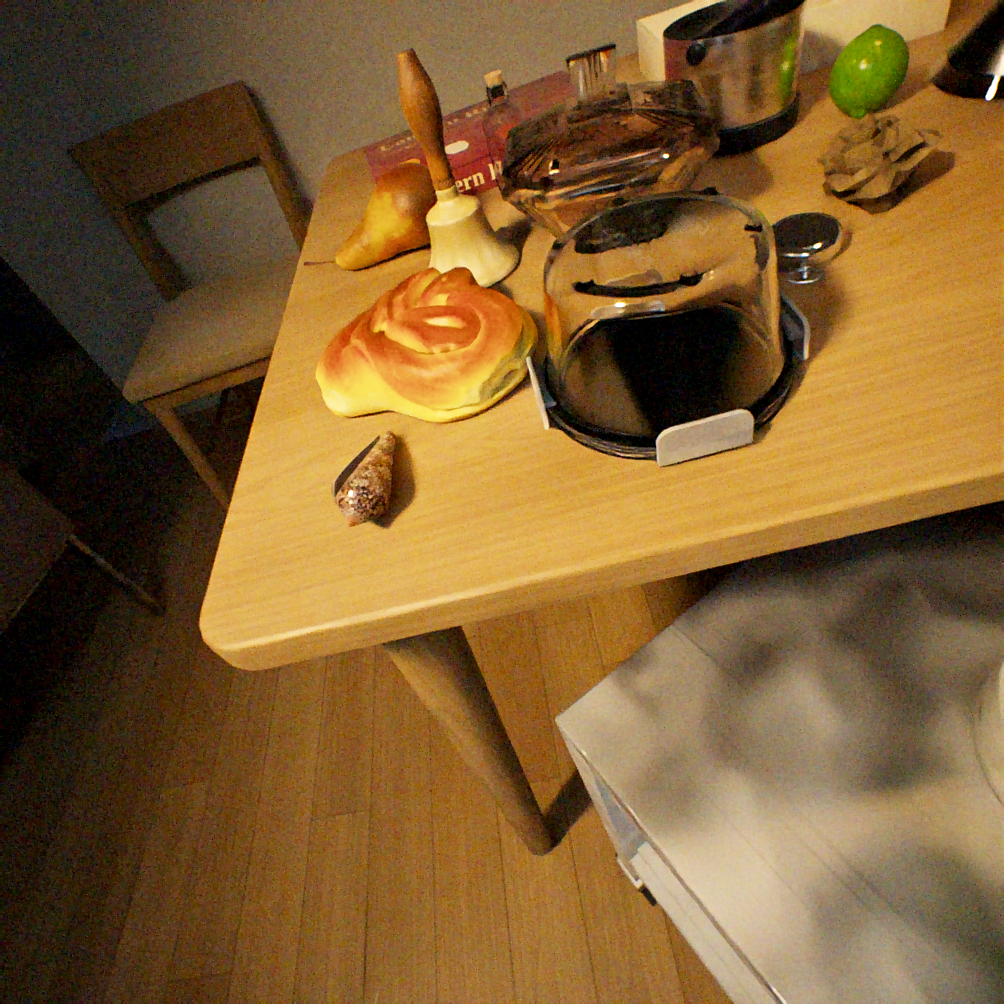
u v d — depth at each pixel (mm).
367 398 386
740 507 277
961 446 266
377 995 775
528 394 374
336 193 744
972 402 280
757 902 311
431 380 355
